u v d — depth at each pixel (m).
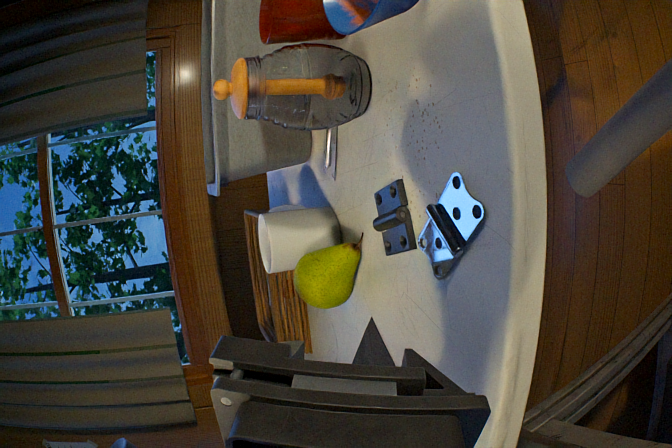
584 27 0.728
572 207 0.899
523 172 0.222
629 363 0.419
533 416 0.357
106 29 0.913
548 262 1.002
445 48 0.259
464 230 0.269
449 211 0.283
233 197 1.242
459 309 0.287
